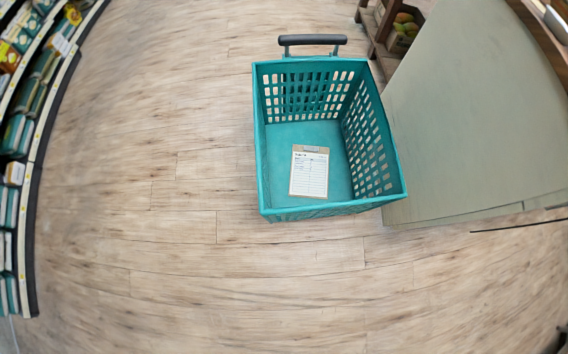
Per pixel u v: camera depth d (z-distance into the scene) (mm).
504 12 189
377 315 758
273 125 900
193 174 908
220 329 743
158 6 1272
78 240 812
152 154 932
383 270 808
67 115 1014
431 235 841
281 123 902
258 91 634
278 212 448
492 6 210
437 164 495
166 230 845
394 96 690
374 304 771
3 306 396
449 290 771
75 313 702
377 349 714
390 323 746
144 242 828
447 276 789
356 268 812
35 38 634
